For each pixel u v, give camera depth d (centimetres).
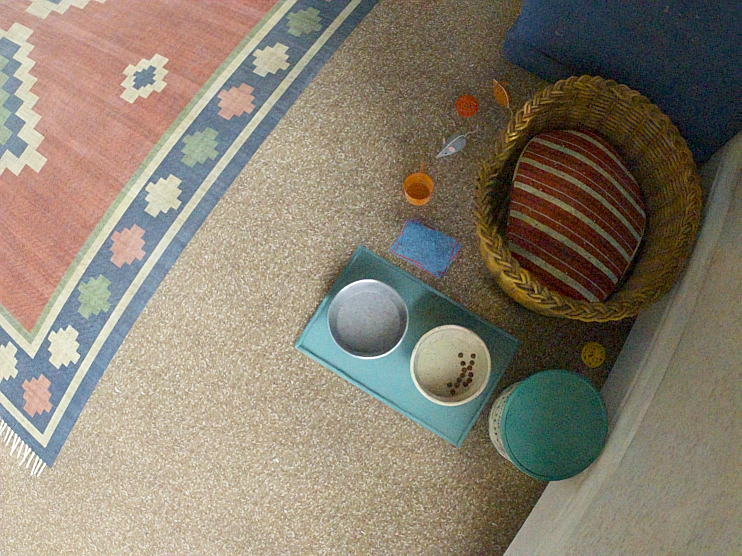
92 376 88.6
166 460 86.1
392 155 95.5
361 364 88.2
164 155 96.5
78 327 90.5
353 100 98.0
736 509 37.5
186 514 84.2
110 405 88.1
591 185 85.2
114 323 90.4
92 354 89.4
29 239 94.4
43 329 90.7
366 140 96.3
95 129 98.6
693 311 70.8
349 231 93.0
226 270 92.3
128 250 93.1
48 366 89.2
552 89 82.3
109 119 98.9
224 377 88.7
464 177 94.3
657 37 71.0
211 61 100.5
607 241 84.3
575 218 84.0
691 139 86.5
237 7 103.3
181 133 97.3
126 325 90.3
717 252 71.7
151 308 91.4
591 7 74.2
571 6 76.7
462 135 93.7
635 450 65.3
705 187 84.0
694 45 67.2
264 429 86.8
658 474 55.5
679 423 57.6
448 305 89.7
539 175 86.6
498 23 101.1
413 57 99.7
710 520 40.3
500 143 86.4
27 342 90.3
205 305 91.2
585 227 83.9
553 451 70.5
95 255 93.1
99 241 93.6
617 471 66.8
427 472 84.8
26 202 96.1
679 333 71.1
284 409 87.4
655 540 47.3
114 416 87.7
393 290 86.0
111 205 95.0
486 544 82.0
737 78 66.5
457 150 94.5
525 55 94.4
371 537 82.9
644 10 67.7
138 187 95.4
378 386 87.5
